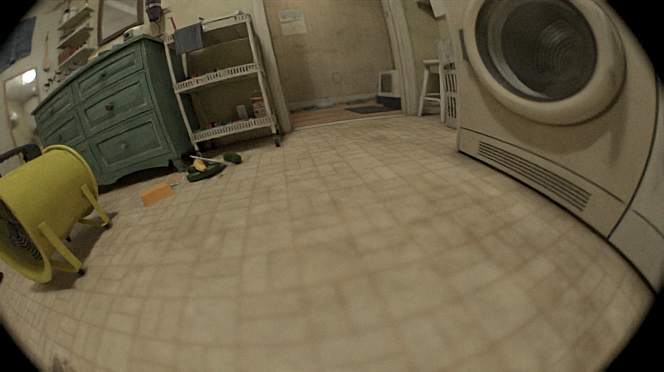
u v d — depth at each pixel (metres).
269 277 0.327
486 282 0.239
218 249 0.404
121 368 0.113
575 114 0.202
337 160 0.766
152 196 0.652
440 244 0.337
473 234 0.338
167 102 0.803
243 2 0.804
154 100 0.703
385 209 0.462
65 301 0.203
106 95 0.608
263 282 0.317
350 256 0.352
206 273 0.341
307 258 0.360
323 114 1.881
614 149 0.144
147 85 0.654
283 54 2.154
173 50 0.817
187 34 0.617
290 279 0.319
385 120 1.329
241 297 0.289
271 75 1.110
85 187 0.438
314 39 2.097
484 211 0.389
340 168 0.698
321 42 2.132
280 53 2.140
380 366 0.163
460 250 0.313
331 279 0.310
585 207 0.238
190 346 0.194
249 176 0.745
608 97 0.111
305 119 1.742
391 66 2.419
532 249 0.259
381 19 2.008
